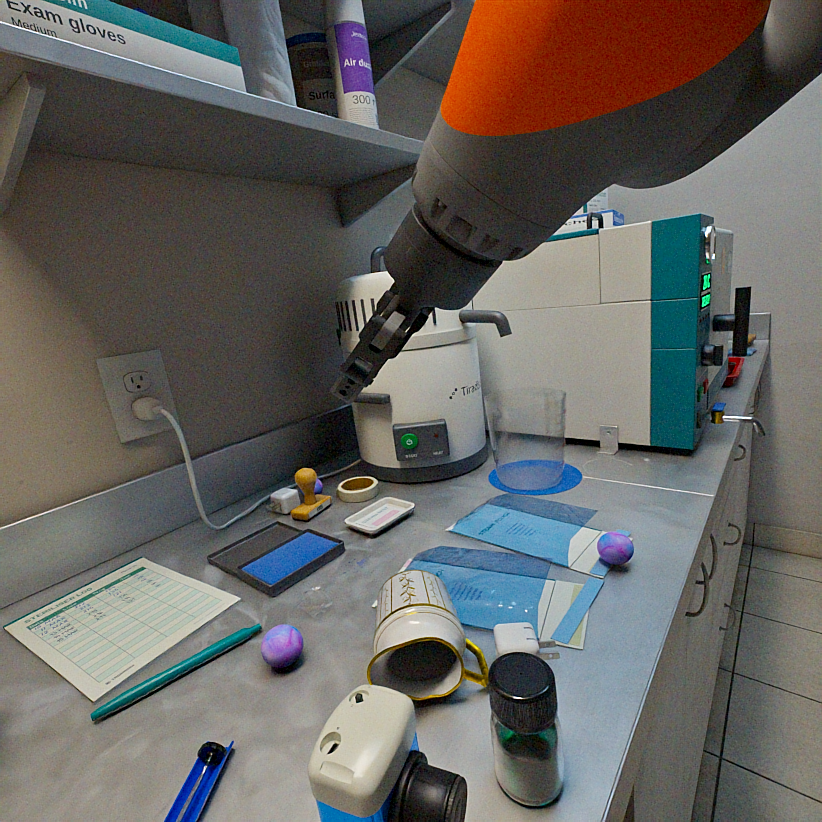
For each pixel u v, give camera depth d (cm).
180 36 50.3
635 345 76.0
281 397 87.0
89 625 50.3
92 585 58.0
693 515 59.1
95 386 63.4
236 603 51.5
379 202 88.9
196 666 42.8
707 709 108.8
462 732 34.0
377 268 75.0
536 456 84.5
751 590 168.8
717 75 21.9
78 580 60.4
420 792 24.5
